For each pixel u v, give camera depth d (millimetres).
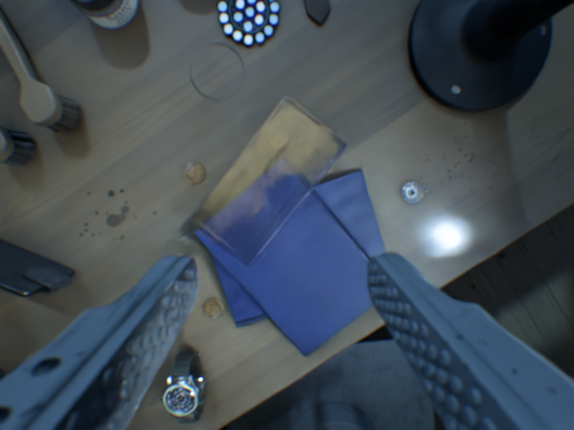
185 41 308
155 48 308
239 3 301
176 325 80
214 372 353
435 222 334
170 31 306
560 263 1279
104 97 314
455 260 340
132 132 318
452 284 1284
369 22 308
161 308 72
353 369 526
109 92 313
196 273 99
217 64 311
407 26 309
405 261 92
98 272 337
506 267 1278
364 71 313
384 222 333
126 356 56
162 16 305
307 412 527
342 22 307
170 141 320
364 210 321
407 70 314
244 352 350
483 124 322
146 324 64
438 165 326
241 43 309
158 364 70
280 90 315
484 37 272
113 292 340
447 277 342
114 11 280
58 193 325
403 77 315
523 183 330
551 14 226
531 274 1283
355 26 308
